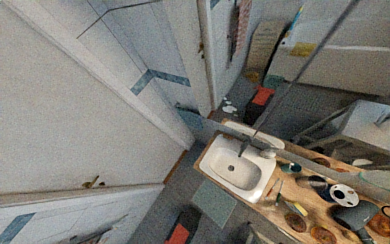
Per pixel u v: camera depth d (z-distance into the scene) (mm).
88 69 470
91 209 811
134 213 1357
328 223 534
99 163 766
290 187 626
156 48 473
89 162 709
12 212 478
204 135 1317
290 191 619
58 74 450
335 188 525
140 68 631
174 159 1721
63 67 452
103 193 840
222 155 913
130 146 914
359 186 514
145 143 1040
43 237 632
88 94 553
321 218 547
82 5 382
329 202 560
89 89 547
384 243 468
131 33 479
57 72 446
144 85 698
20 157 470
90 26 419
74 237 797
